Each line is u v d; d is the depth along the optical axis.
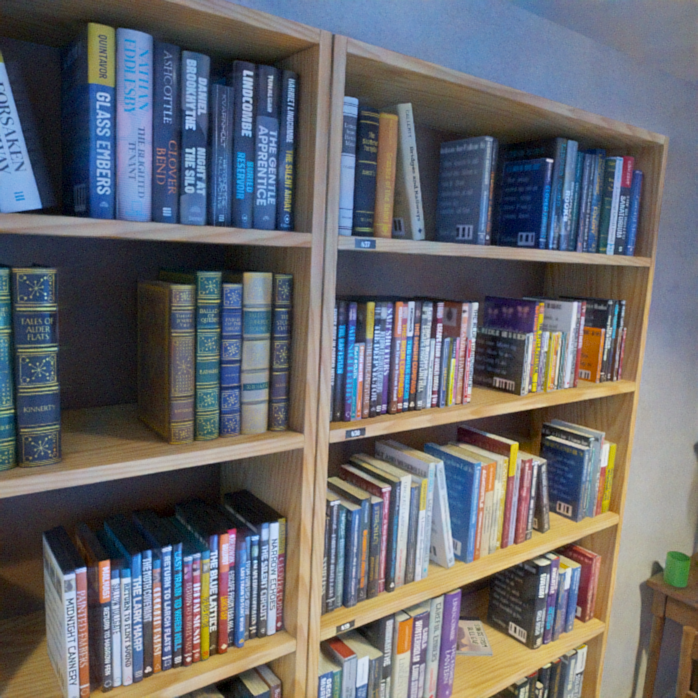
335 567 1.025
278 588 0.960
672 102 1.902
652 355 2.062
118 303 0.998
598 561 1.531
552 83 1.556
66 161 0.802
